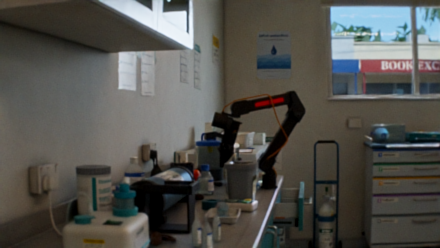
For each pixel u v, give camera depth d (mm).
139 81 2293
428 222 3856
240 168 1850
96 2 1030
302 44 4535
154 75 2523
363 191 4469
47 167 1371
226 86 4640
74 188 1616
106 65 1903
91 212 1125
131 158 1923
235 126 2190
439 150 3839
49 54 1454
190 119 3303
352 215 4486
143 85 2344
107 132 1912
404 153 3882
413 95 4431
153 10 1390
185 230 1397
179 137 3014
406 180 3881
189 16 1830
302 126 4544
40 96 1403
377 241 3919
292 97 2193
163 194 1507
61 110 1535
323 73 4511
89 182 1488
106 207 1512
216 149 2431
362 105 4463
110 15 1173
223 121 2182
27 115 1330
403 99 4386
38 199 1378
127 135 2132
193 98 3394
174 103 2906
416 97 4370
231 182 1867
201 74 3656
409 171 3877
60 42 1523
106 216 1147
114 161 1979
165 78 2722
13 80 1257
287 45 4553
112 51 1876
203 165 2051
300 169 4551
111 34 1464
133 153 2205
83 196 1493
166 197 1542
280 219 2212
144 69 2359
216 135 2183
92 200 1489
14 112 1263
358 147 4472
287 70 4556
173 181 1478
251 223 1522
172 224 1471
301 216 2174
